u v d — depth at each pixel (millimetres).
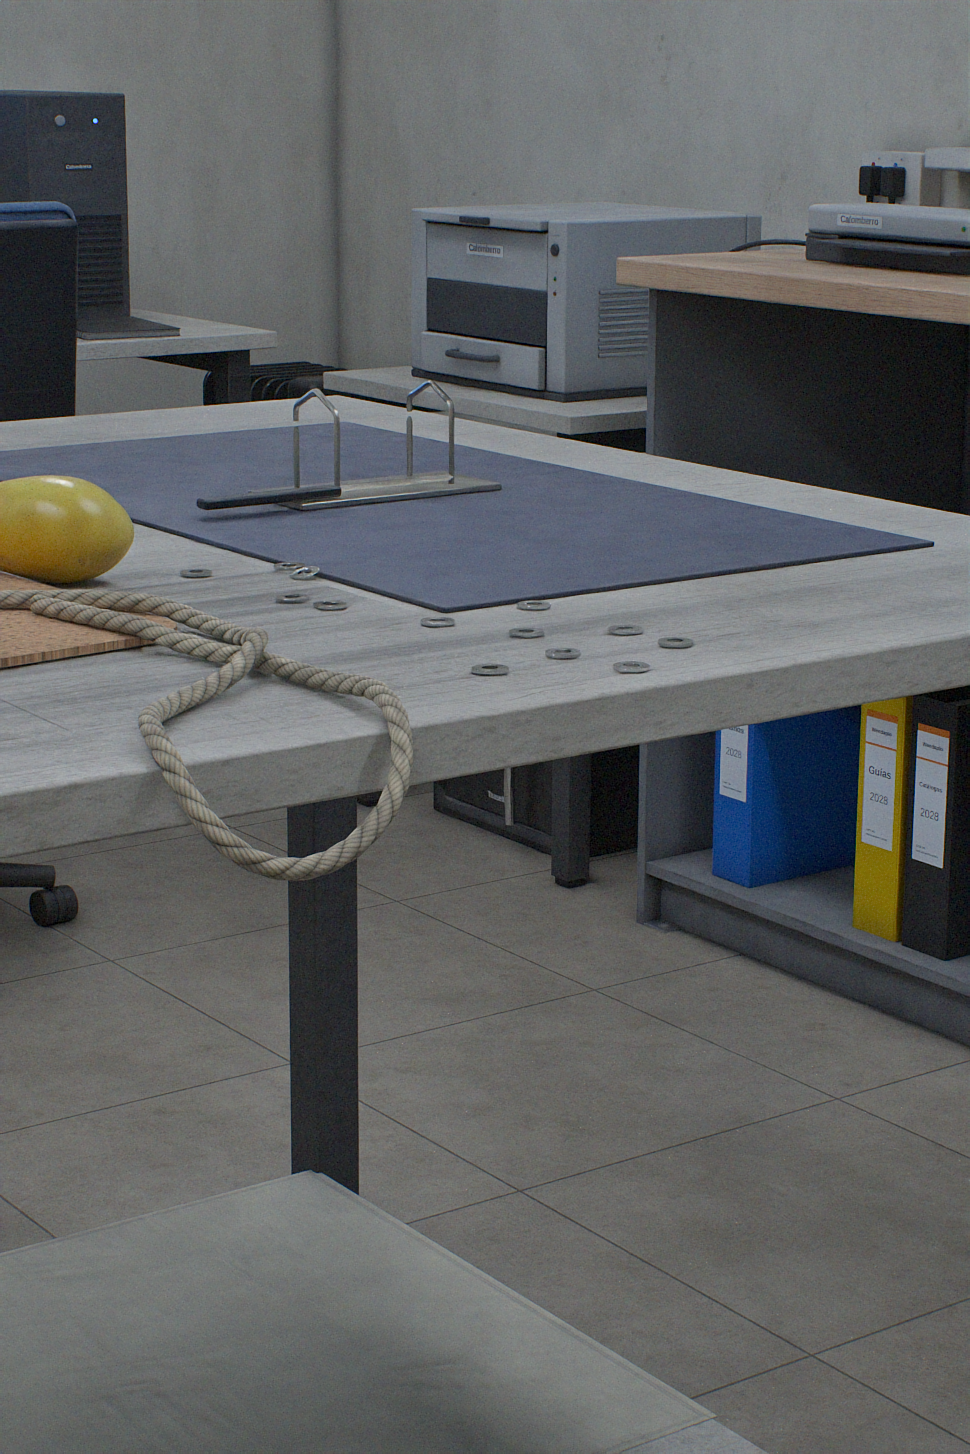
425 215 3981
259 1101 3074
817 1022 3336
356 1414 1753
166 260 4941
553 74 4540
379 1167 2894
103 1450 1706
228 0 4909
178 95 4888
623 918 3732
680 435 3569
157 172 4895
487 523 1498
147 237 4909
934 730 3246
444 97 4802
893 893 3345
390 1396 1777
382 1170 2886
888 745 3315
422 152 4879
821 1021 3339
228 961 3546
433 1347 1844
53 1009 3364
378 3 4928
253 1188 2100
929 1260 2679
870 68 3937
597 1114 3042
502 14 4632
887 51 3904
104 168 4188
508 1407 1763
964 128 3804
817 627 1246
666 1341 2507
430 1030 3300
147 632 1182
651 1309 2571
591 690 1120
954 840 3253
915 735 3274
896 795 3316
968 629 1244
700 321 3550
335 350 5192
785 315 3634
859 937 3374
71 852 4022
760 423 3647
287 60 5004
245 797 1022
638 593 1322
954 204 3839
